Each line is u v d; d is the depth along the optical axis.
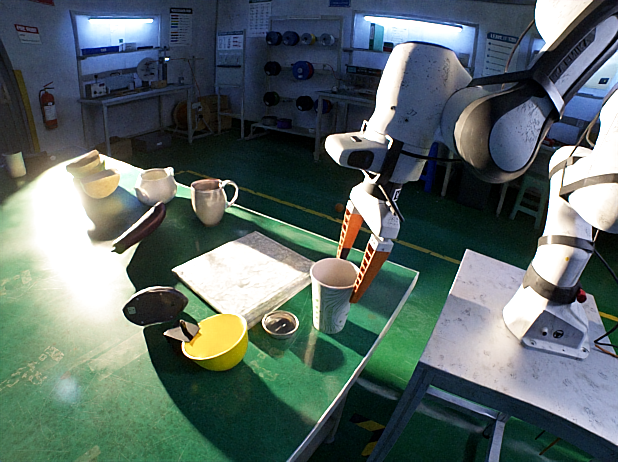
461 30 2.970
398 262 2.163
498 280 0.772
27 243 0.710
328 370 0.491
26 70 2.708
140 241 0.769
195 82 4.788
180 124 4.642
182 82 3.863
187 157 3.802
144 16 3.508
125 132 4.076
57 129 3.206
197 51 4.577
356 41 3.681
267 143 4.436
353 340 0.548
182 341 0.458
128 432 0.356
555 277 0.520
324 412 0.423
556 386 0.473
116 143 3.561
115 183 0.986
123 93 3.370
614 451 0.402
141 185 0.898
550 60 0.271
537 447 0.999
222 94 5.129
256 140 4.549
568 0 0.284
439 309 1.768
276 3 3.987
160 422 0.380
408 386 0.592
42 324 0.491
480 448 1.014
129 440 0.346
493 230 2.648
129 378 0.435
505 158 0.303
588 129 0.468
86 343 0.477
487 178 0.337
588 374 0.493
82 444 0.329
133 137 4.204
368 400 1.259
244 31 3.846
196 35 4.432
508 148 0.297
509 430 1.068
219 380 0.459
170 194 0.934
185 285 0.644
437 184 3.510
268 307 0.592
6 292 0.546
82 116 3.377
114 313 0.551
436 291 1.909
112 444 0.336
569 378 0.487
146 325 0.538
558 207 0.524
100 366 0.442
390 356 1.474
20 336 0.459
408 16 3.150
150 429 0.367
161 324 0.545
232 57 4.092
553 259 0.519
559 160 0.521
